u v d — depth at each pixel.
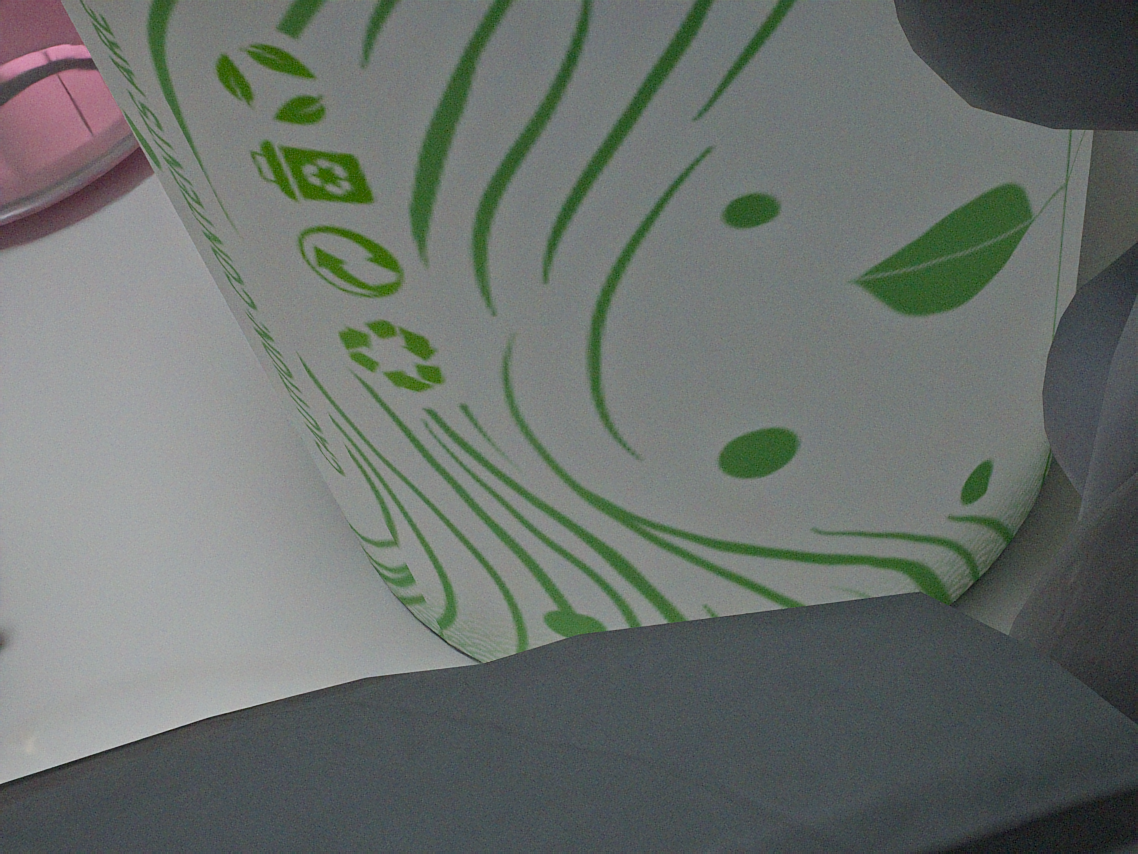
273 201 0.163
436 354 0.170
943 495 0.191
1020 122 0.167
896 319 0.172
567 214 0.156
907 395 0.179
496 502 0.183
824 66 0.151
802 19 0.147
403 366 0.172
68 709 0.210
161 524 0.219
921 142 0.160
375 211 0.159
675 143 0.152
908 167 0.161
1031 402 0.195
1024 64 0.101
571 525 0.183
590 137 0.151
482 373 0.170
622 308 0.163
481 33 0.144
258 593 0.214
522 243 0.158
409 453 0.182
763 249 0.161
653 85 0.148
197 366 0.229
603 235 0.158
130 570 0.217
